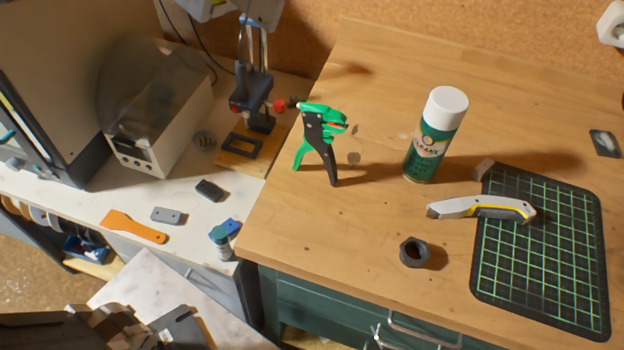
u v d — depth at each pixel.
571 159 0.778
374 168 0.739
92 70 0.762
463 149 0.779
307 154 0.751
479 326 0.572
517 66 0.863
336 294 0.709
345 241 0.645
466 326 0.578
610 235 0.676
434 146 0.633
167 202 0.846
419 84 0.890
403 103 0.850
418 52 0.919
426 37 0.884
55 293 1.454
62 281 1.483
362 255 0.632
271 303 0.945
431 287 0.605
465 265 0.630
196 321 0.607
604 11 0.738
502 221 0.679
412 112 0.834
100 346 0.381
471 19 0.839
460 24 0.856
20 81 0.619
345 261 0.624
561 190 0.726
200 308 0.620
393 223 0.670
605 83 0.823
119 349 0.386
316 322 0.882
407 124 0.812
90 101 0.782
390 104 0.846
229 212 0.839
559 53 0.830
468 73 0.917
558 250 0.650
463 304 0.591
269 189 0.699
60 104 0.711
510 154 0.777
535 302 0.595
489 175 0.739
